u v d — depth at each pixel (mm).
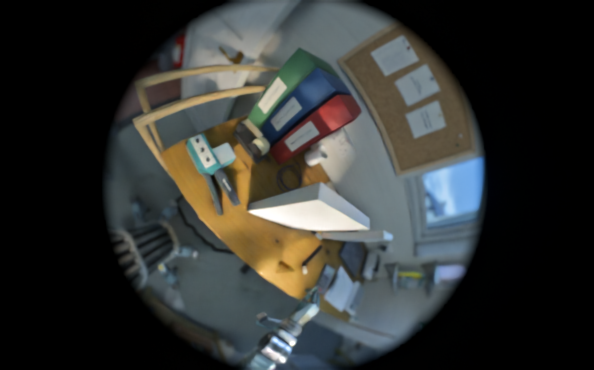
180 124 922
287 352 145
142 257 246
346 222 247
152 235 365
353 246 729
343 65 348
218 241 981
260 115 409
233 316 787
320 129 328
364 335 621
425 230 657
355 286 672
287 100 324
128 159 539
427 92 234
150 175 684
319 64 251
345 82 403
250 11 208
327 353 1218
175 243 554
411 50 180
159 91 740
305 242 510
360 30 231
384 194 593
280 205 238
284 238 451
